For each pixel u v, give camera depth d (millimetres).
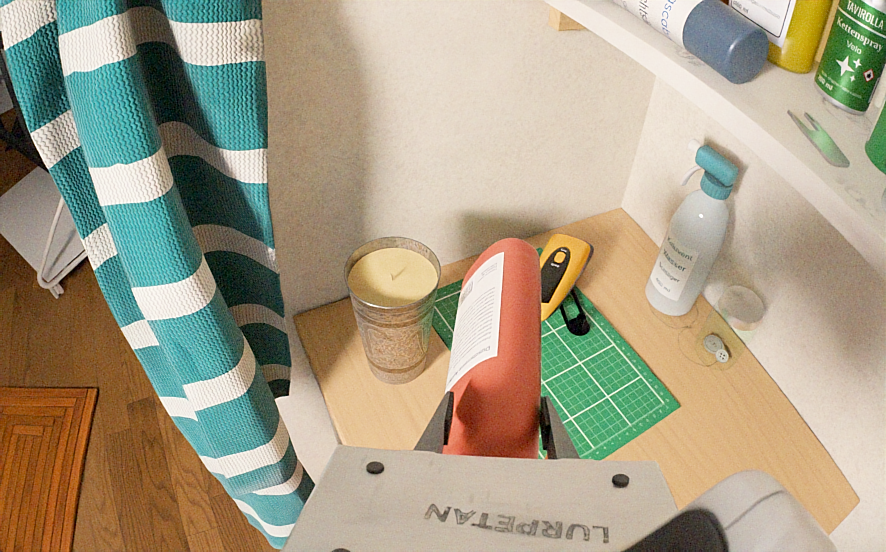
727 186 536
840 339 492
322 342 631
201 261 417
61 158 352
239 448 514
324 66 459
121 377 1636
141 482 1410
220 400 478
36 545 1204
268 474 546
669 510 163
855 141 321
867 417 470
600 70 596
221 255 508
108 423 1524
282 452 547
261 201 441
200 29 328
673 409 576
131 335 473
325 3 417
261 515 617
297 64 446
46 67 304
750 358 622
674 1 358
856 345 472
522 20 508
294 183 532
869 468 474
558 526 158
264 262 499
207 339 440
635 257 729
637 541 85
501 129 599
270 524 624
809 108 345
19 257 1979
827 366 517
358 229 612
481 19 490
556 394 590
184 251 395
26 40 280
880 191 283
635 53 400
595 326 649
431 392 593
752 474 77
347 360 616
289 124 484
